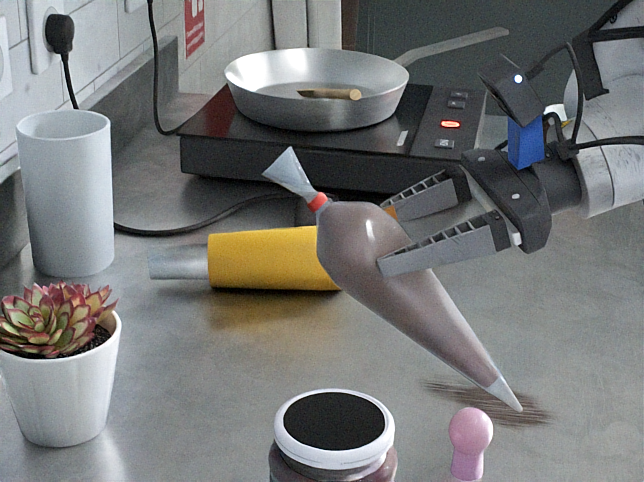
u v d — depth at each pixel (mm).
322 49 1486
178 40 1713
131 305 1028
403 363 943
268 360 942
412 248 788
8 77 1097
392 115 1379
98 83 1379
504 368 939
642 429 858
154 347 958
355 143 1278
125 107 1417
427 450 826
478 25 2981
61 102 1264
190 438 834
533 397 898
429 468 806
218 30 1956
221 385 904
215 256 1033
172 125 1513
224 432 842
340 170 1274
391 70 1433
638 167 793
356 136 1301
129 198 1268
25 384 781
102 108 1332
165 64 1574
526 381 920
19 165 1111
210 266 1033
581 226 1224
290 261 1028
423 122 1358
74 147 1017
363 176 1271
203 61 1874
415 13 2997
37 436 813
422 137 1305
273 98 1284
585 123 808
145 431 841
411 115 1381
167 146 1434
